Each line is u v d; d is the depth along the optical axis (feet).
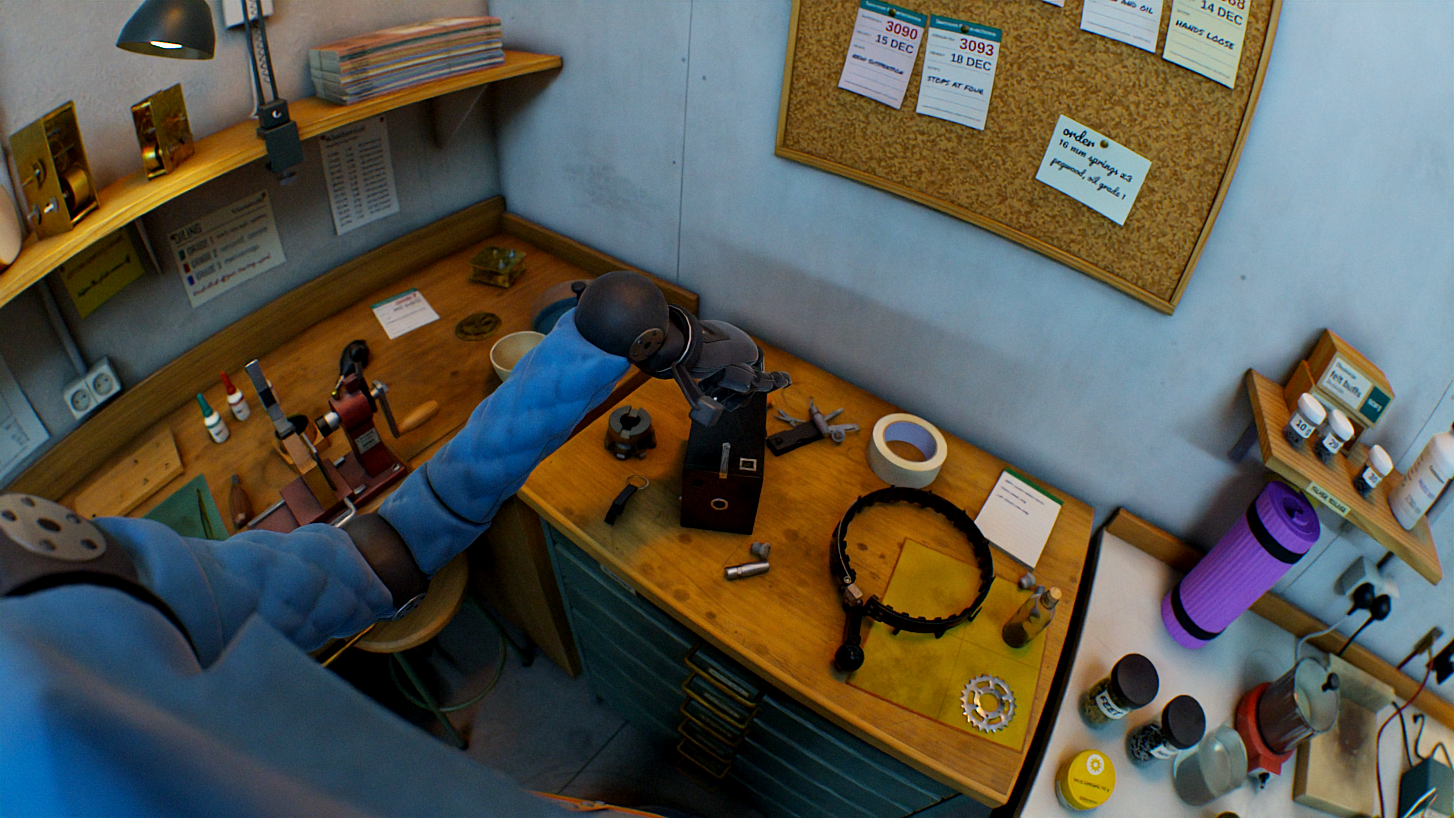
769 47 2.363
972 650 1.867
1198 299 1.726
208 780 0.190
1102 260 1.908
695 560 2.146
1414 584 1.174
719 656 2.184
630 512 2.297
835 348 3.025
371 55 2.211
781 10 2.227
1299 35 0.981
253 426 2.497
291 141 1.994
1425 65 0.590
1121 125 1.613
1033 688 1.727
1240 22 1.108
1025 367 2.389
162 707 0.306
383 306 3.405
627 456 2.518
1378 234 1.047
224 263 2.552
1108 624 1.983
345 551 1.112
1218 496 1.963
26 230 1.317
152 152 1.580
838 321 2.927
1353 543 1.464
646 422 2.493
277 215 2.747
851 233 2.626
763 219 2.892
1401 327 1.072
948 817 3.576
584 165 3.476
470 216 3.949
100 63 1.380
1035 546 2.212
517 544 3.194
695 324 1.596
